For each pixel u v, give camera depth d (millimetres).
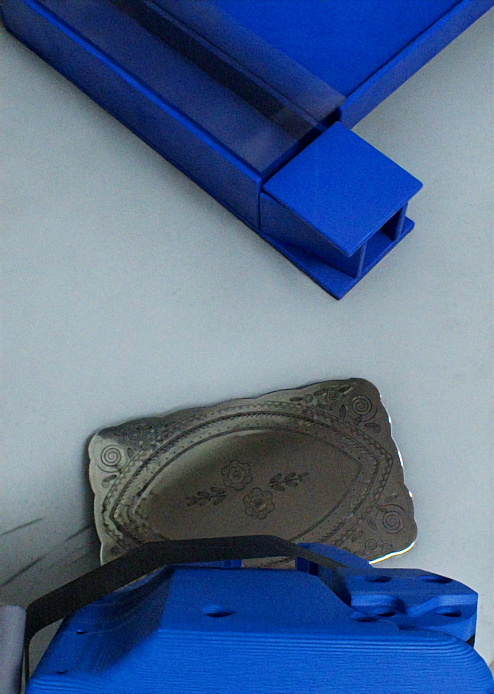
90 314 300
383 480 265
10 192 322
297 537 258
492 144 327
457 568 261
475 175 321
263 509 262
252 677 109
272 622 113
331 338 294
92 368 291
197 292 303
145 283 305
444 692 108
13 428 283
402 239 310
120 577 132
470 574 260
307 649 109
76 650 120
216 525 260
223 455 269
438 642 109
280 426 273
